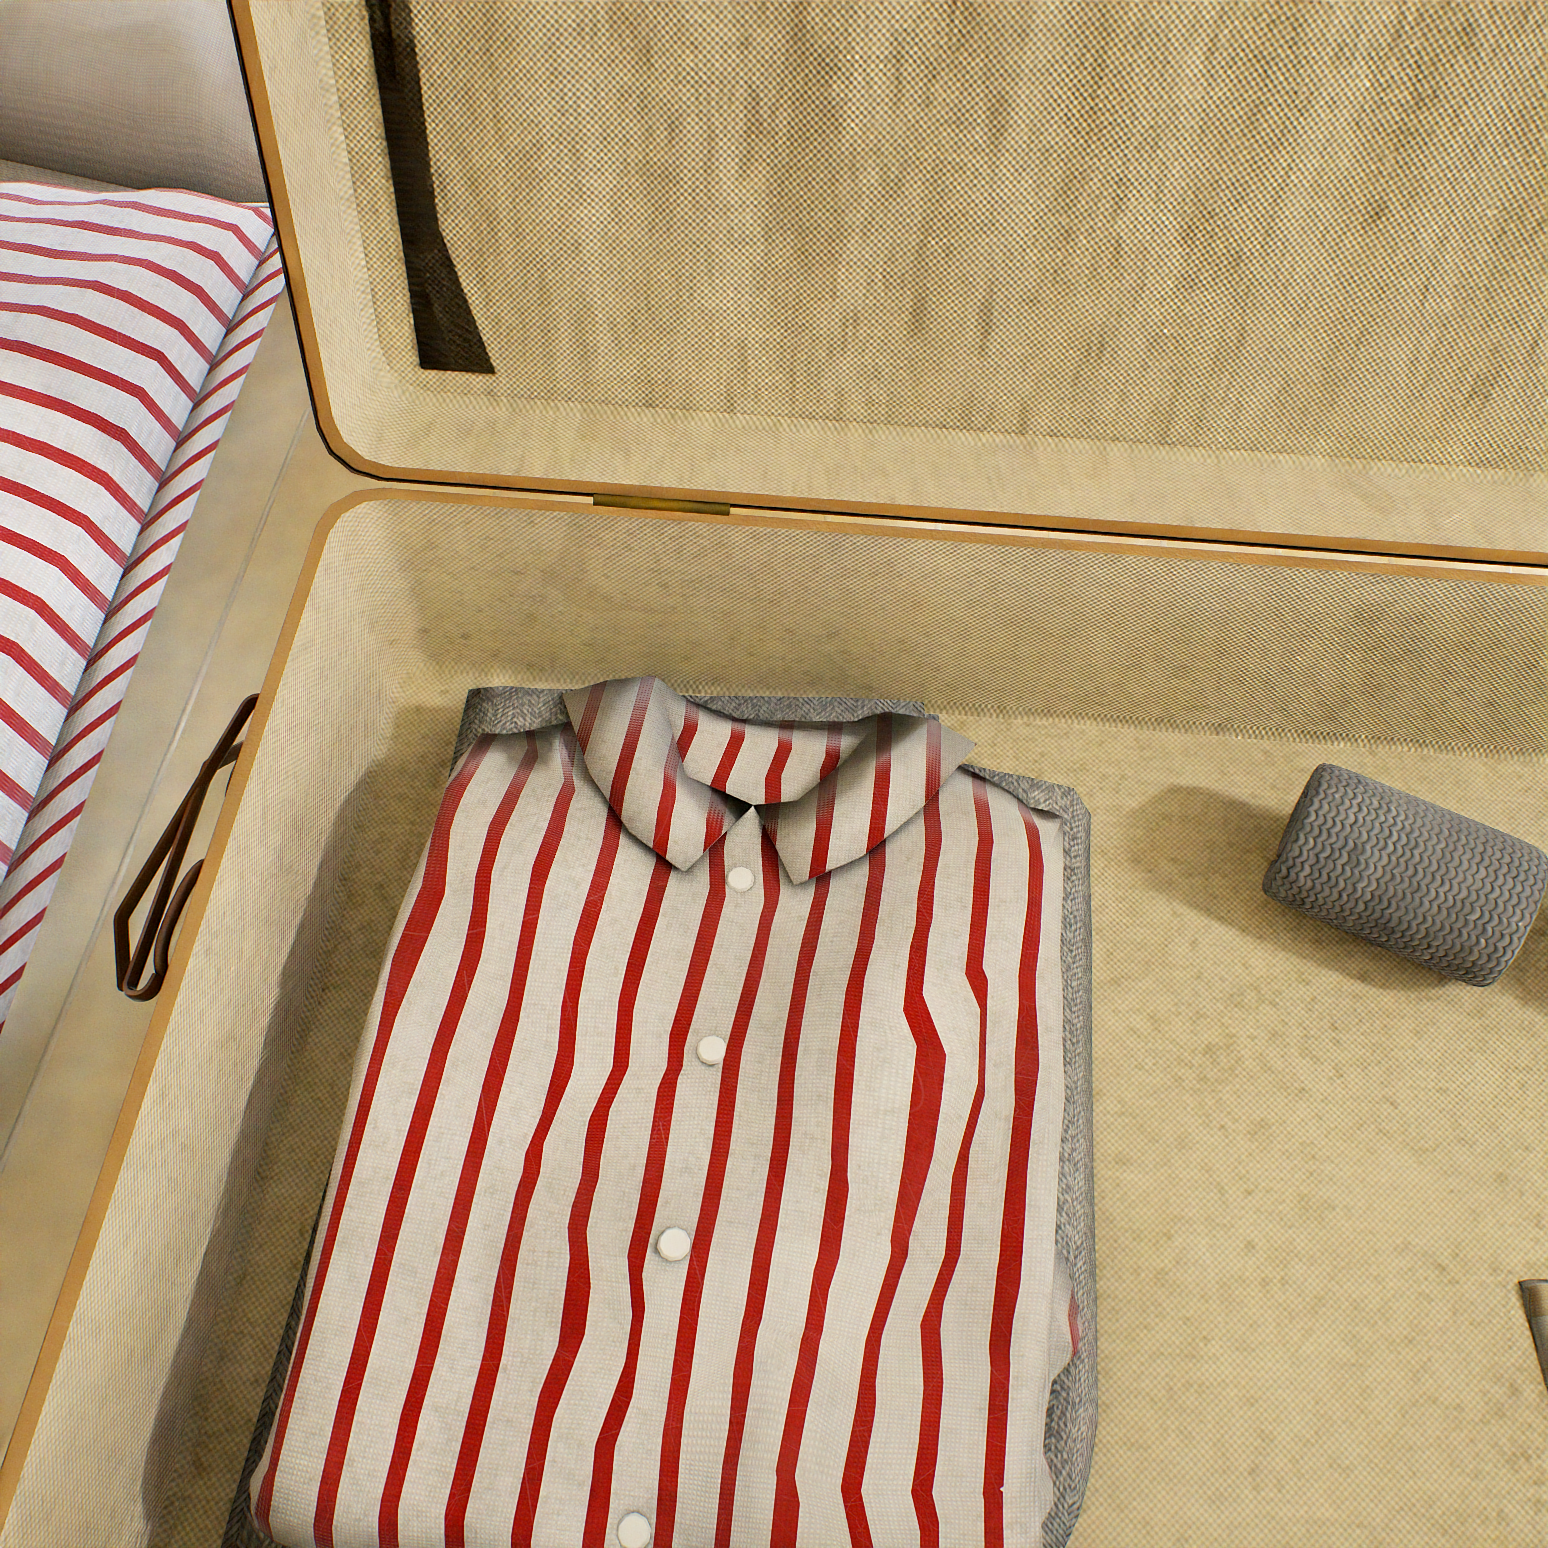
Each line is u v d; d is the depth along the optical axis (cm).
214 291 65.6
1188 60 45.7
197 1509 46.2
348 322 53.3
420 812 59.3
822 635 58.6
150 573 60.4
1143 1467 46.9
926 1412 42.1
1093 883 57.7
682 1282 44.0
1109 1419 47.6
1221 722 61.1
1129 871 58.0
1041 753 60.8
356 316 54.1
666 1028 48.8
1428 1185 51.6
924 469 54.6
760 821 54.0
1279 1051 54.1
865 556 54.2
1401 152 47.0
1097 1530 46.0
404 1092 46.6
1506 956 51.8
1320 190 48.1
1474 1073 53.7
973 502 53.1
